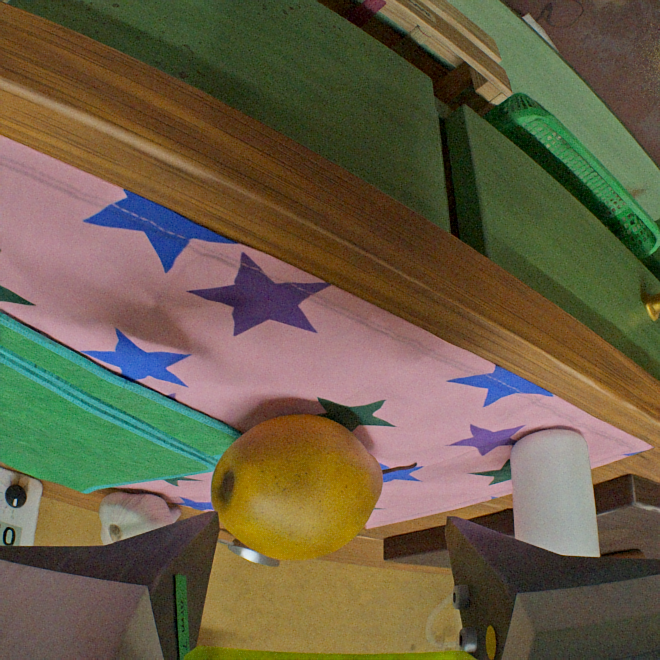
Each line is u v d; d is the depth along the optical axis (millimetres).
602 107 688
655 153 1096
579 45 886
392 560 467
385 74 228
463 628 111
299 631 561
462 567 127
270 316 175
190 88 131
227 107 137
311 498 198
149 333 183
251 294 165
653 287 374
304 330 181
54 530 441
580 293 268
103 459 291
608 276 309
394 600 660
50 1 122
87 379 208
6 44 97
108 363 203
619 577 93
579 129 729
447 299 168
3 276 154
